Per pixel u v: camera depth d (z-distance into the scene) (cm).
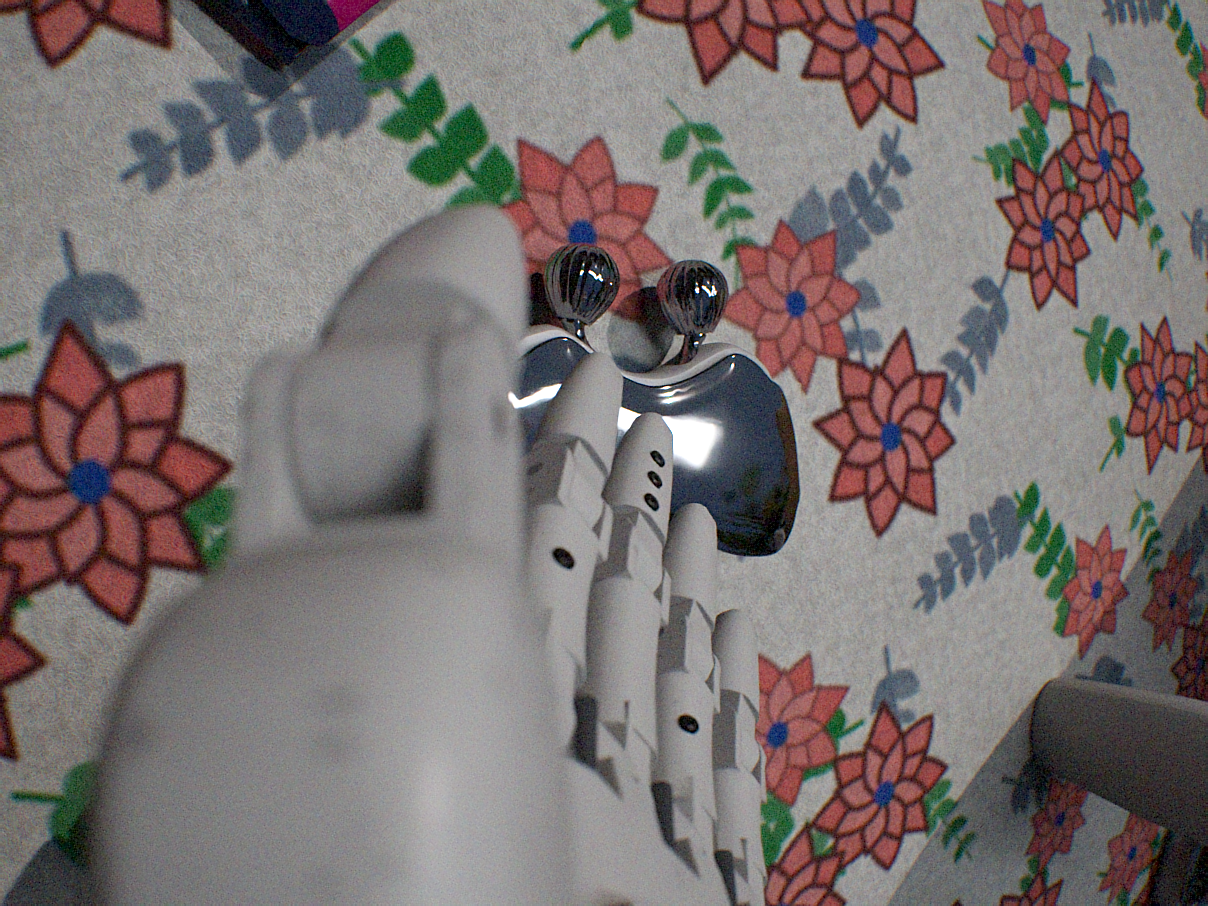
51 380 18.7
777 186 27.2
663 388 23.1
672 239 25.7
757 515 24.6
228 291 20.4
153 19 18.9
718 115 26.1
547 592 11.6
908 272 30.0
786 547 28.4
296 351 5.3
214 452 20.6
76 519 19.2
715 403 23.7
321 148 21.1
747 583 27.9
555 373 21.6
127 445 19.7
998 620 33.7
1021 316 32.9
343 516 5.2
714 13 25.8
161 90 19.2
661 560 15.8
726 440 23.9
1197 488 40.5
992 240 31.9
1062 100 33.6
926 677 32.0
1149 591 39.0
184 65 19.4
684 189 25.8
